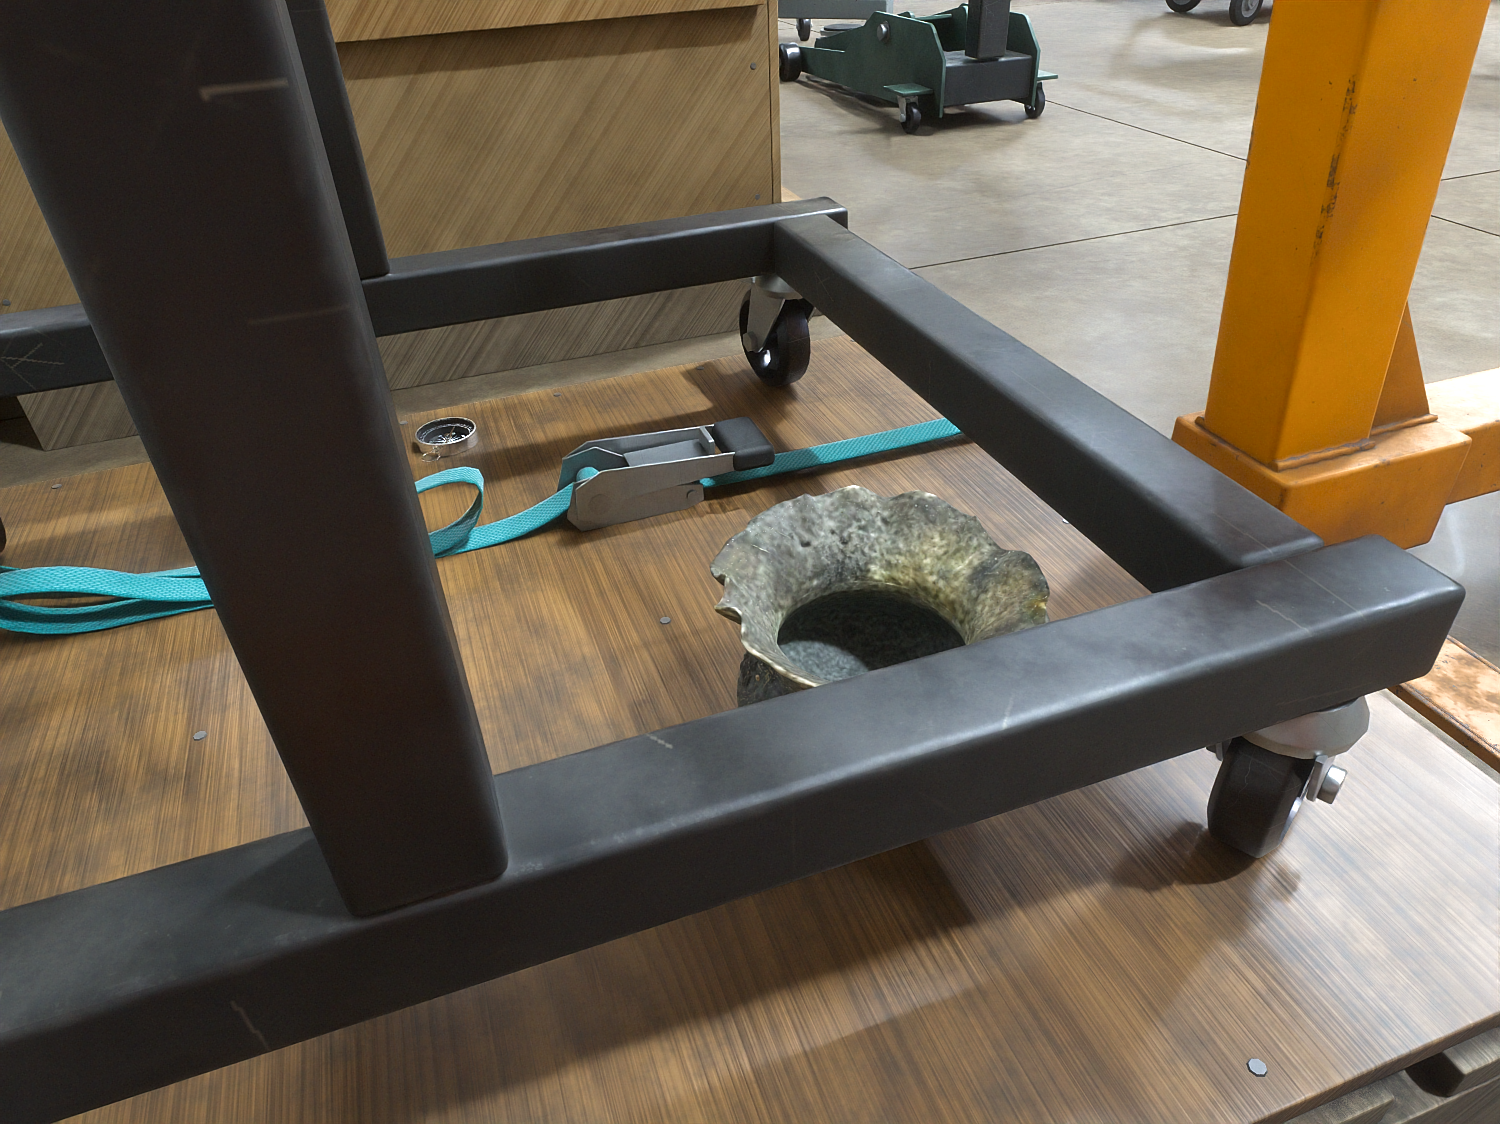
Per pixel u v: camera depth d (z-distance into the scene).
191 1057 0.249
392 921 0.248
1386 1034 0.359
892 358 0.574
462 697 0.220
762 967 0.391
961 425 0.516
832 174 1.873
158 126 0.145
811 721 0.295
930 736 0.288
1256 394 0.594
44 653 0.572
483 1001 0.385
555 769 0.284
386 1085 0.359
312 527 0.185
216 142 0.148
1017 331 1.232
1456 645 0.585
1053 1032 0.365
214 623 0.589
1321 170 0.505
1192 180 1.740
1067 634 0.323
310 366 0.170
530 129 1.066
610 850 0.261
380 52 0.983
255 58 0.144
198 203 0.151
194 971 0.237
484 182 1.079
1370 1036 0.359
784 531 0.476
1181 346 1.176
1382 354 0.580
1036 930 0.400
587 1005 0.381
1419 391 0.625
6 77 0.136
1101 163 1.857
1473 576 0.794
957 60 2.067
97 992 0.232
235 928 0.245
